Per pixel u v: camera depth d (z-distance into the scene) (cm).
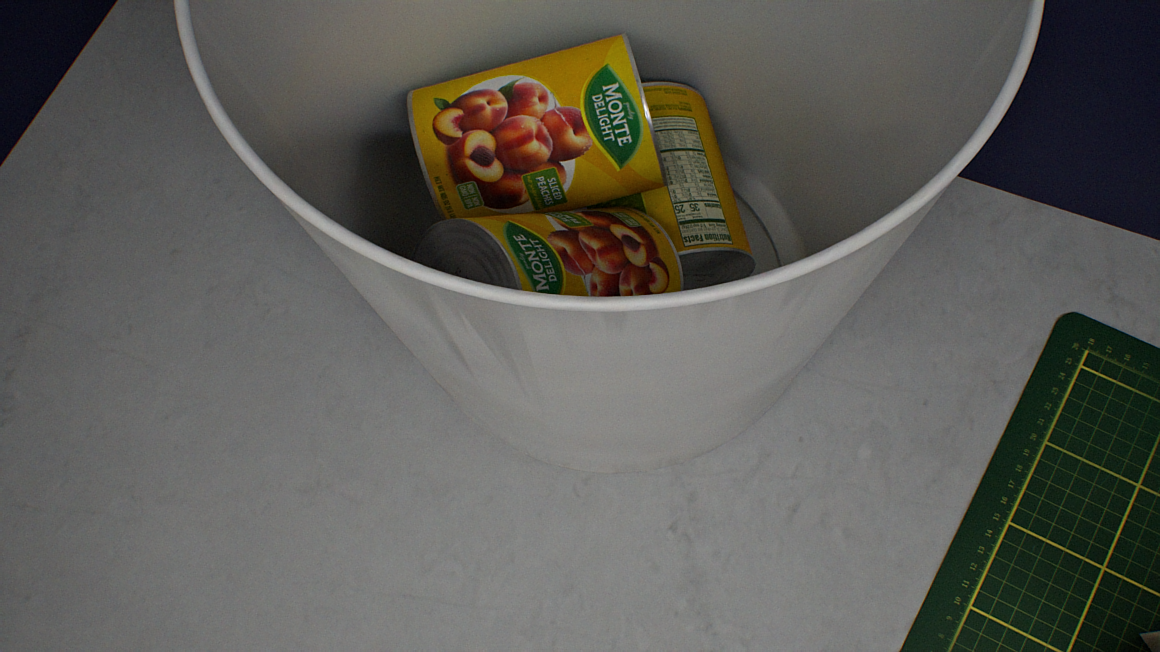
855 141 49.5
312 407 58.0
